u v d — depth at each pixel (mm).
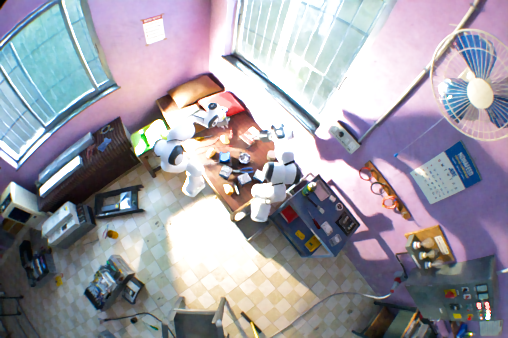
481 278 363
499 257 310
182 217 1875
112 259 1355
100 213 1587
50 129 996
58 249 1268
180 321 1094
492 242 377
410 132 722
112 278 1263
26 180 900
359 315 1675
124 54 1131
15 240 874
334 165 1370
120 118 1623
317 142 1388
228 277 1701
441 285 658
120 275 1312
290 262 1877
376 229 1302
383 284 1526
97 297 1087
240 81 1723
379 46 591
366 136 988
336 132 1125
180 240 1767
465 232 574
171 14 1102
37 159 961
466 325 479
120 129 1566
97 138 1466
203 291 1588
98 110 1365
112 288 1175
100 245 1504
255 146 1812
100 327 1061
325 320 1620
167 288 1519
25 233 1076
